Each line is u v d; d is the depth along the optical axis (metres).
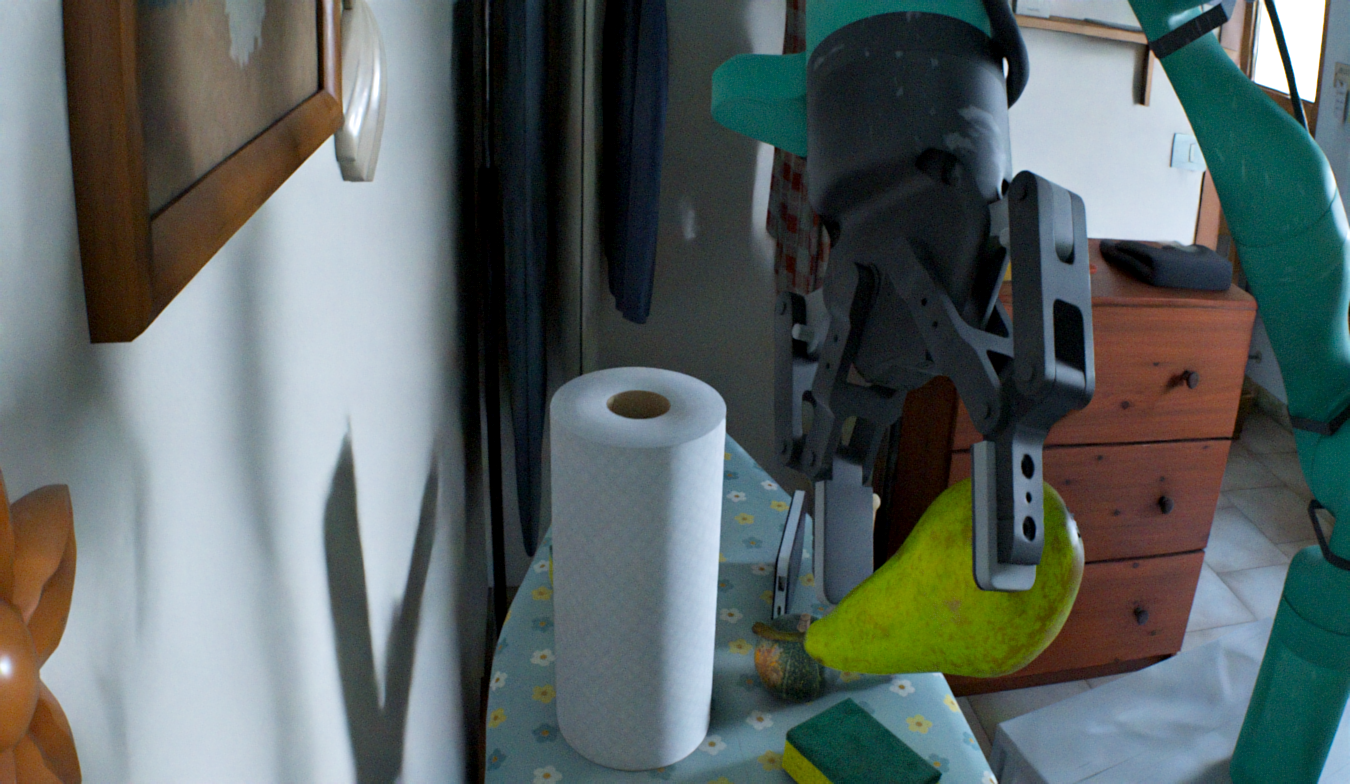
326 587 0.609
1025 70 0.343
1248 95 0.628
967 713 2.211
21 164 0.223
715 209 2.204
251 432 0.452
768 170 2.193
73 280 0.258
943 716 0.802
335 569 0.639
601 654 0.706
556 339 2.245
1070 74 2.219
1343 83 3.177
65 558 0.227
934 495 2.060
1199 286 2.010
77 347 0.262
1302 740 0.761
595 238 1.652
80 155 0.254
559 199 1.703
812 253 1.753
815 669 0.791
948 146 0.318
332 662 0.616
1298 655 0.753
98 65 0.247
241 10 0.394
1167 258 1.994
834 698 0.819
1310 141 0.625
